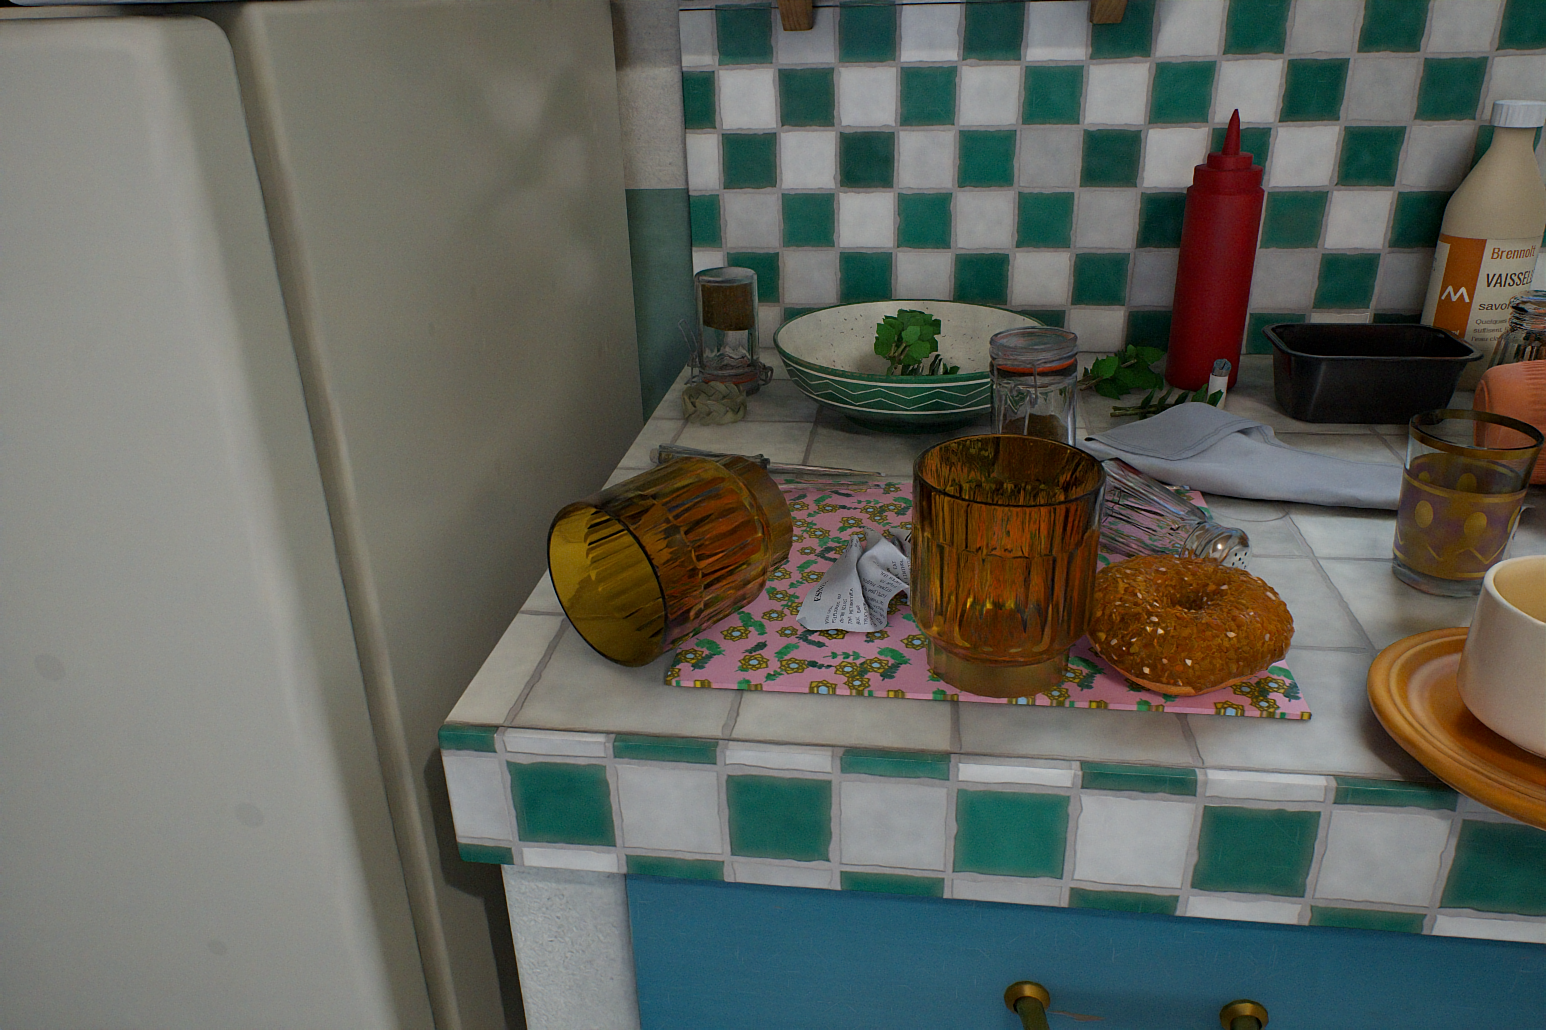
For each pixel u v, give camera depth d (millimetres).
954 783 481
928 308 940
